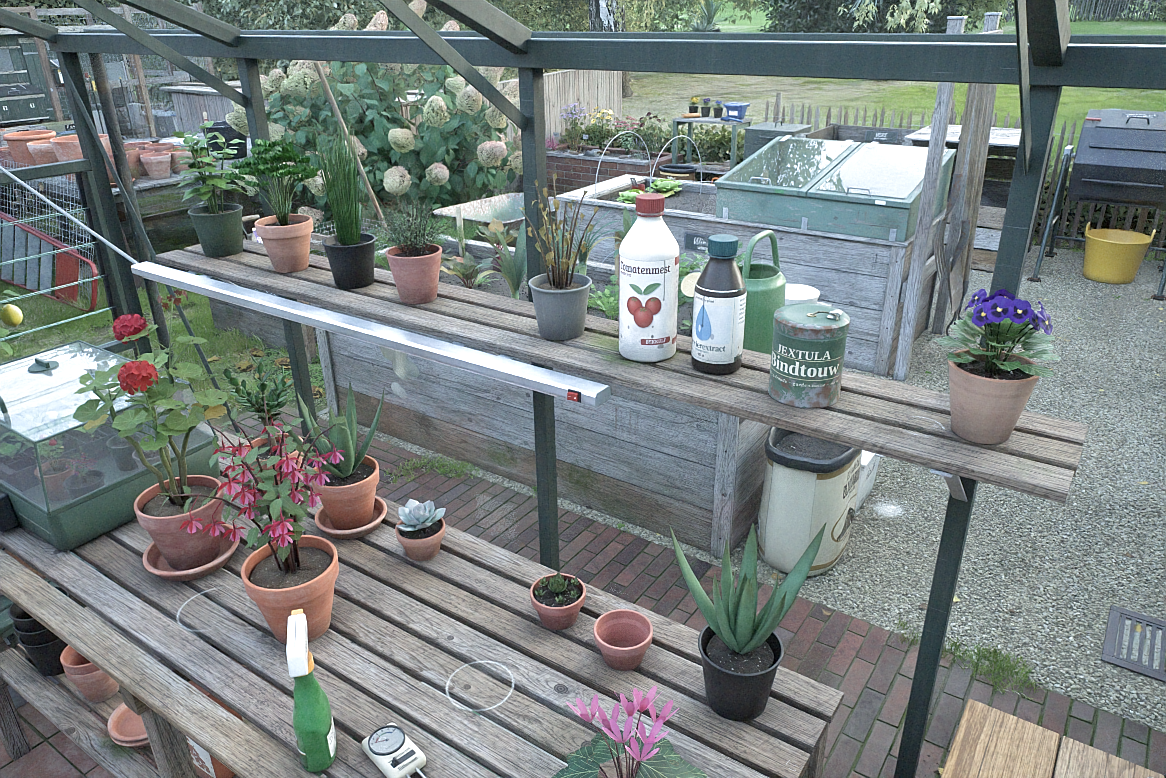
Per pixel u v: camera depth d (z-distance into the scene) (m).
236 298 1.598
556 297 1.273
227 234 1.769
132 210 2.183
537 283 1.337
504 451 3.450
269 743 1.266
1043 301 5.422
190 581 1.627
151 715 1.422
